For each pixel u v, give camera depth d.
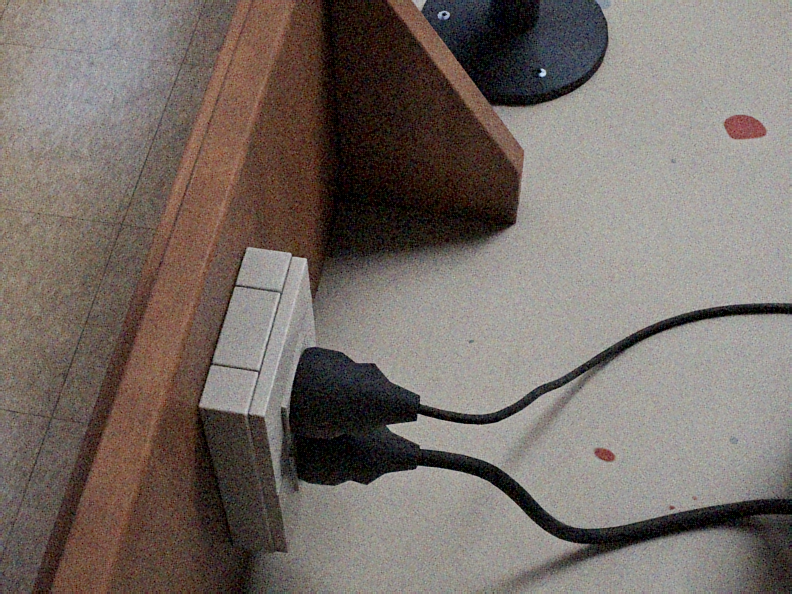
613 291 0.708
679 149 0.760
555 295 0.706
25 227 1.897
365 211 0.737
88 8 2.136
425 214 0.736
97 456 0.442
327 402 0.526
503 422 0.666
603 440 0.660
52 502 1.664
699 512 0.631
